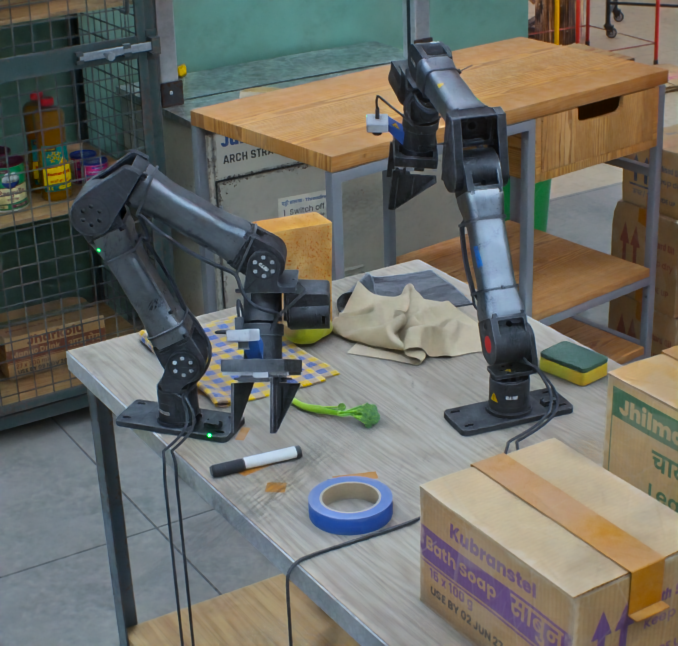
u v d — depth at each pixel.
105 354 2.386
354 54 4.440
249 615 2.666
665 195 3.656
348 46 4.548
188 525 3.381
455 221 4.285
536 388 2.211
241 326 1.992
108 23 3.848
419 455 2.030
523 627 1.510
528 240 3.189
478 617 1.589
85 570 3.212
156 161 3.723
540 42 3.621
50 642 2.959
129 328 3.844
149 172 1.973
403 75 2.305
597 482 1.623
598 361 2.217
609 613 1.452
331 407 2.142
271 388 2.010
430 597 1.674
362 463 2.015
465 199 2.096
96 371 2.326
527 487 1.614
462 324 2.410
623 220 3.812
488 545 1.534
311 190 3.977
